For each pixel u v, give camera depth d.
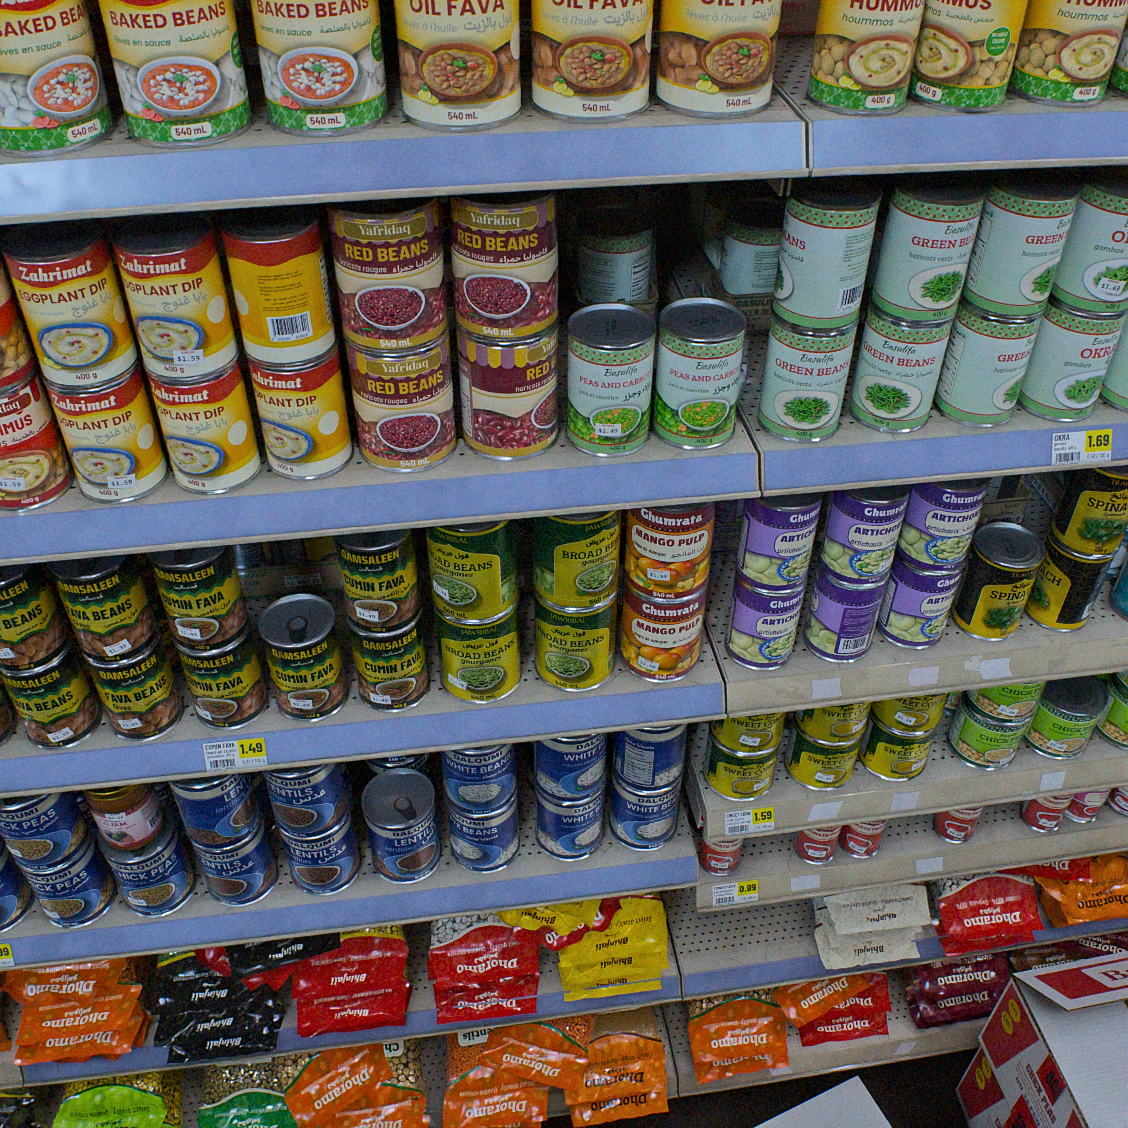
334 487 0.940
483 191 0.766
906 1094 1.806
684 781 1.440
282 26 0.715
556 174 0.774
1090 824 1.500
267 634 1.075
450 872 1.364
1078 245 0.929
